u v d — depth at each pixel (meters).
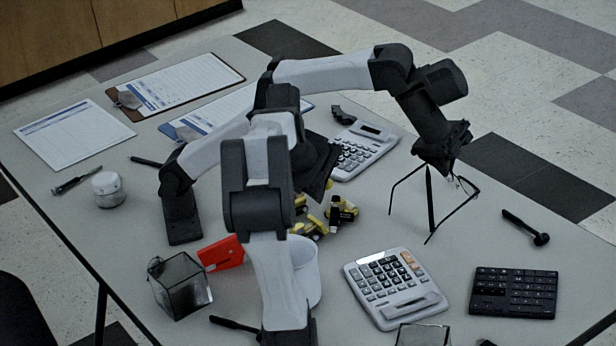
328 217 1.894
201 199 2.020
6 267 3.173
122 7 4.312
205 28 4.629
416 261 1.743
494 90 3.782
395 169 2.028
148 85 2.492
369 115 2.231
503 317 1.609
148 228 1.954
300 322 1.420
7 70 4.112
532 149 3.394
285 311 1.402
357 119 2.166
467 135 1.699
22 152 2.285
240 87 2.428
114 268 1.853
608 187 3.147
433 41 4.212
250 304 1.716
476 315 1.621
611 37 4.052
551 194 3.154
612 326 2.604
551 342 1.545
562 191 3.160
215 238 1.897
